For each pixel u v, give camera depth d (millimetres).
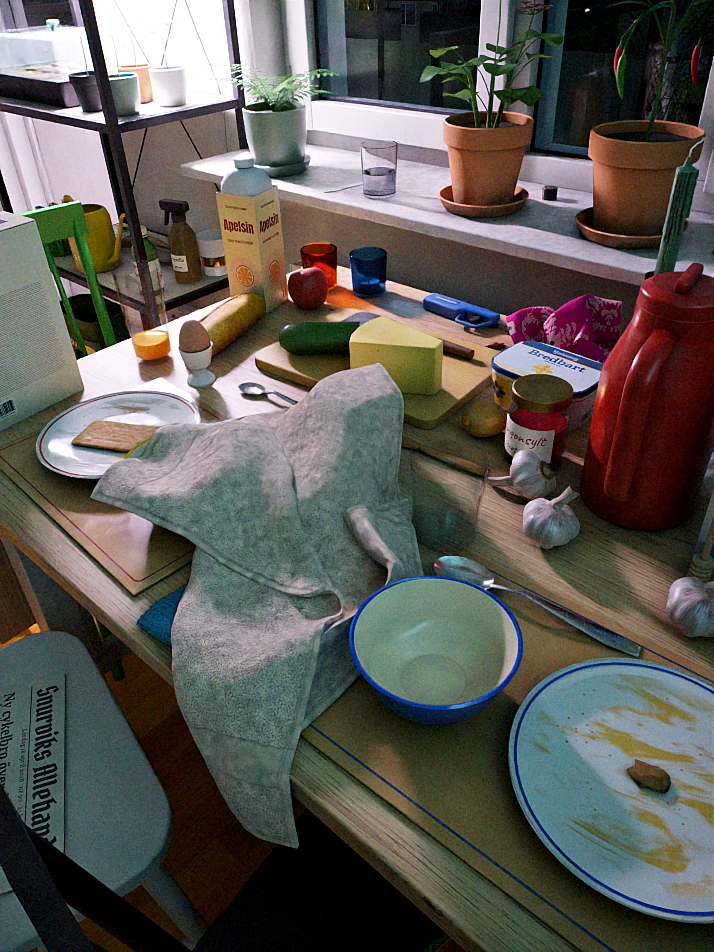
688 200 821
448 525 772
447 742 560
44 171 2861
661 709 566
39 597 1107
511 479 809
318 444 765
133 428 918
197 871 1216
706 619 616
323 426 775
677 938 446
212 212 1991
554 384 813
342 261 1739
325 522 717
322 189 1429
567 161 1348
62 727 921
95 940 1137
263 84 1560
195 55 1753
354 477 734
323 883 762
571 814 500
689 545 734
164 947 615
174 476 761
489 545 745
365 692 600
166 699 1497
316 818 818
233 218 1155
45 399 997
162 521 706
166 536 769
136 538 768
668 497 723
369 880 762
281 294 1256
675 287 634
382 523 720
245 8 1581
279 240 1209
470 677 597
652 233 1103
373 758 552
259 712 572
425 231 1256
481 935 455
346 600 669
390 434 797
